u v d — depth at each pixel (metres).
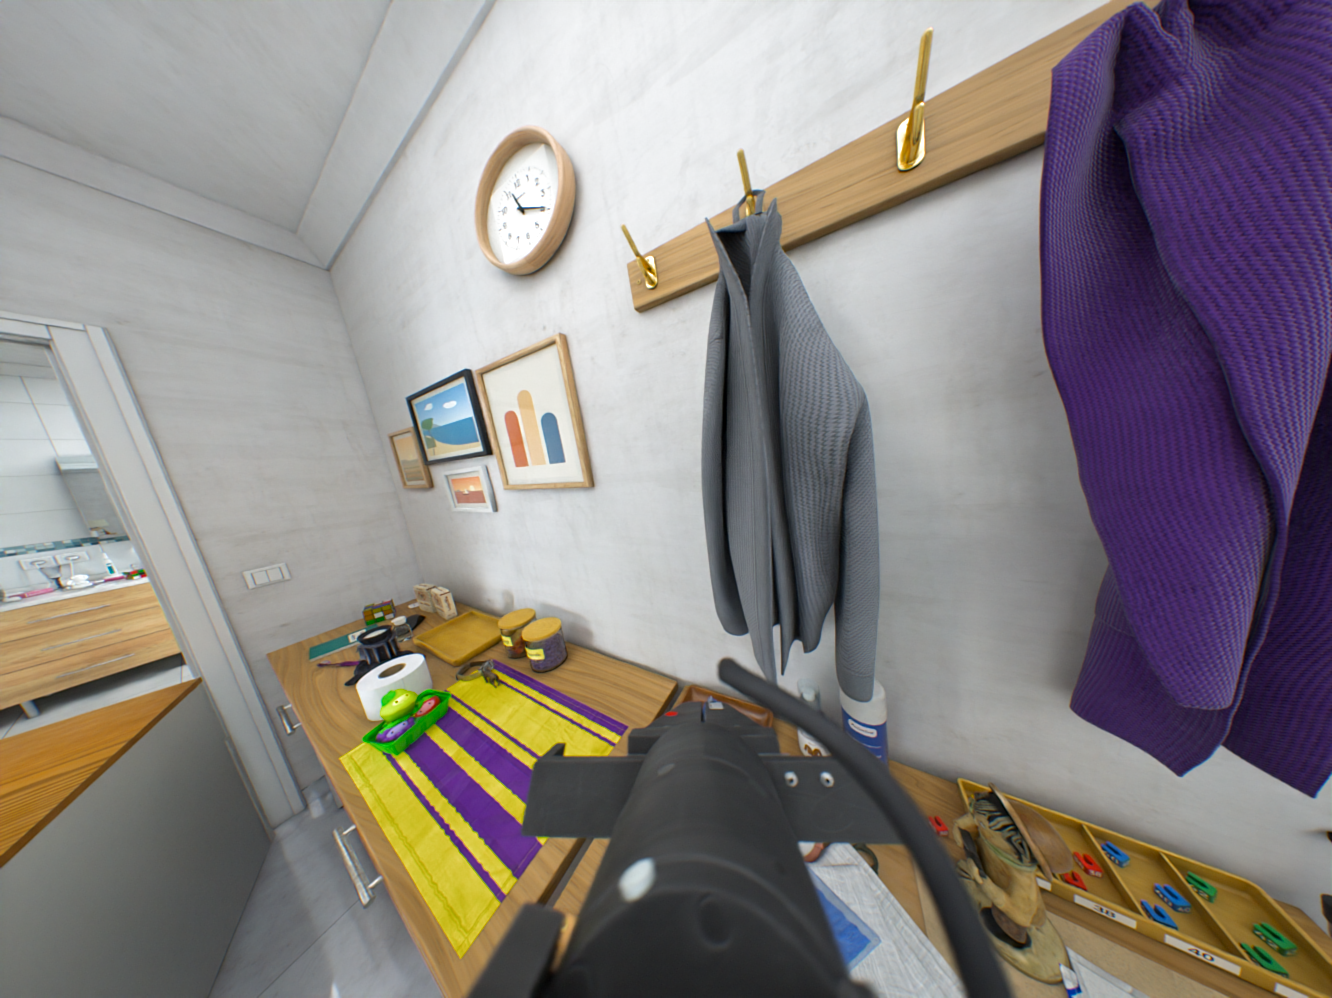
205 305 0.883
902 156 0.297
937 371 0.332
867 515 0.279
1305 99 0.160
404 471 1.124
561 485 0.669
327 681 0.724
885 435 0.368
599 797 0.115
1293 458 0.175
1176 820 0.312
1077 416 0.242
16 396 1.704
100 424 0.739
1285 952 0.248
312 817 0.940
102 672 1.650
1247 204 0.173
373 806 0.432
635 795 0.087
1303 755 0.230
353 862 0.421
